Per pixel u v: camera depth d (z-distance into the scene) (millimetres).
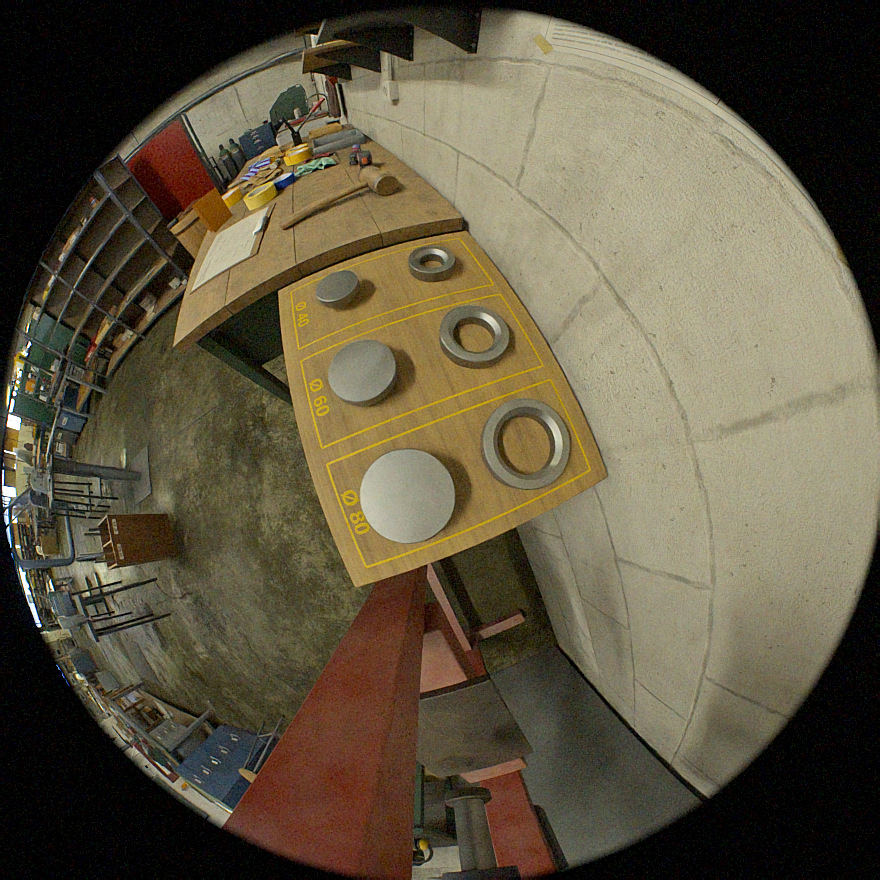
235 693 843
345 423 335
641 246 159
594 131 88
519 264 381
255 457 1157
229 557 1055
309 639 1009
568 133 114
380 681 161
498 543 1143
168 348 1249
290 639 999
